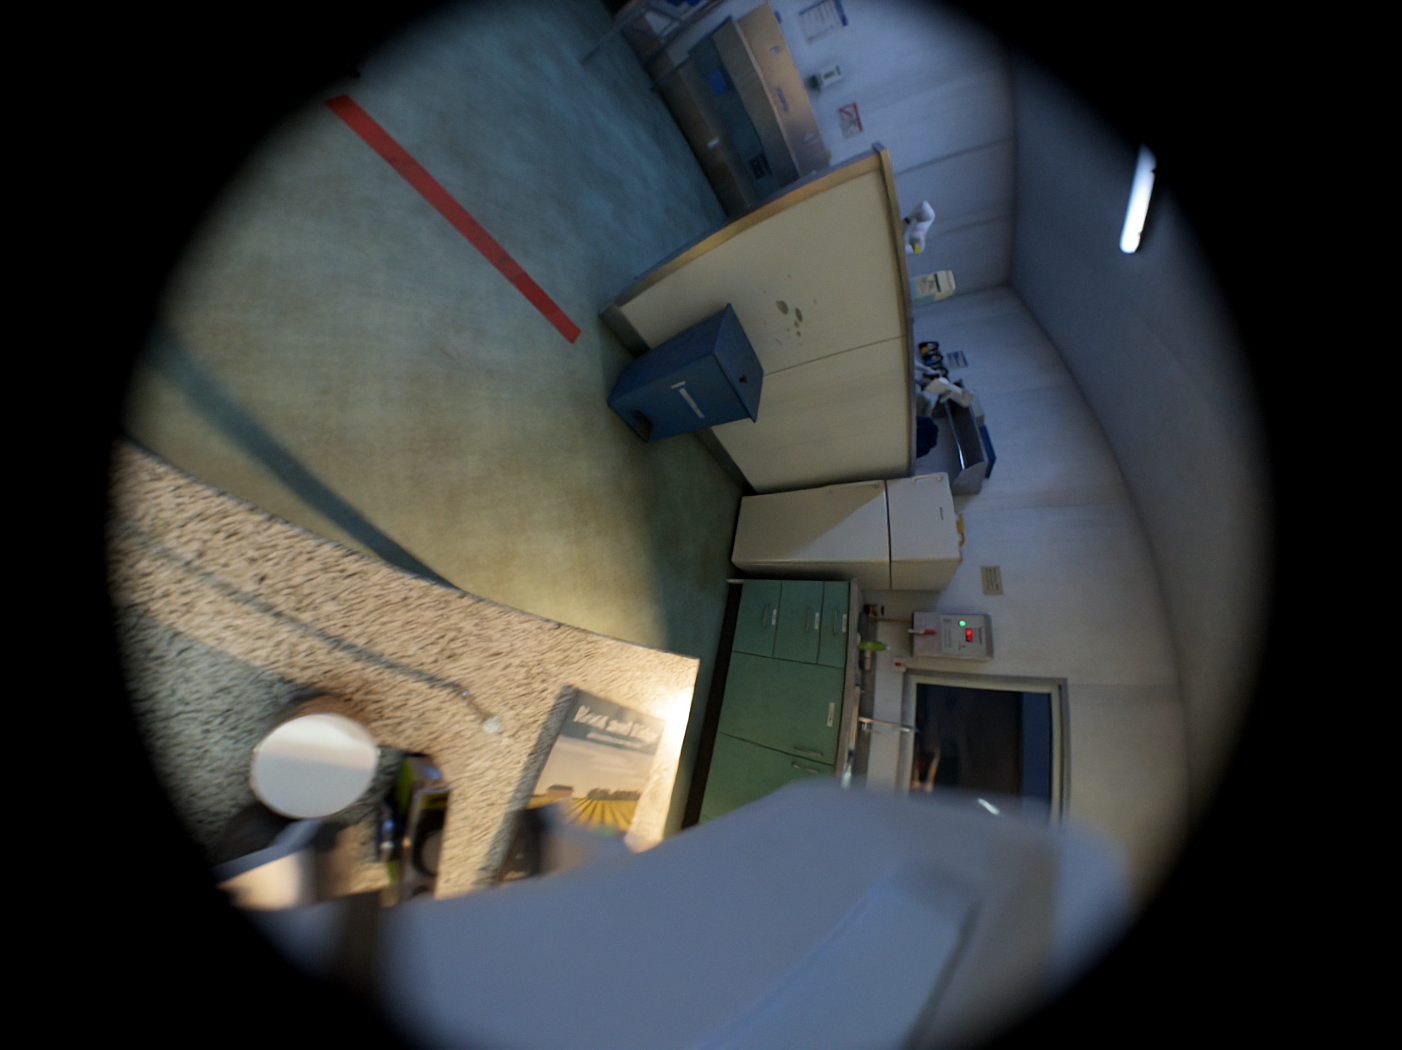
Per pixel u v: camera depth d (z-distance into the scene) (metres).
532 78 0.878
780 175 2.020
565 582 1.147
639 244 1.556
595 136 1.239
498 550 0.942
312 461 0.540
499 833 0.257
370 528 0.650
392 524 0.695
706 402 1.208
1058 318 1.763
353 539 0.616
